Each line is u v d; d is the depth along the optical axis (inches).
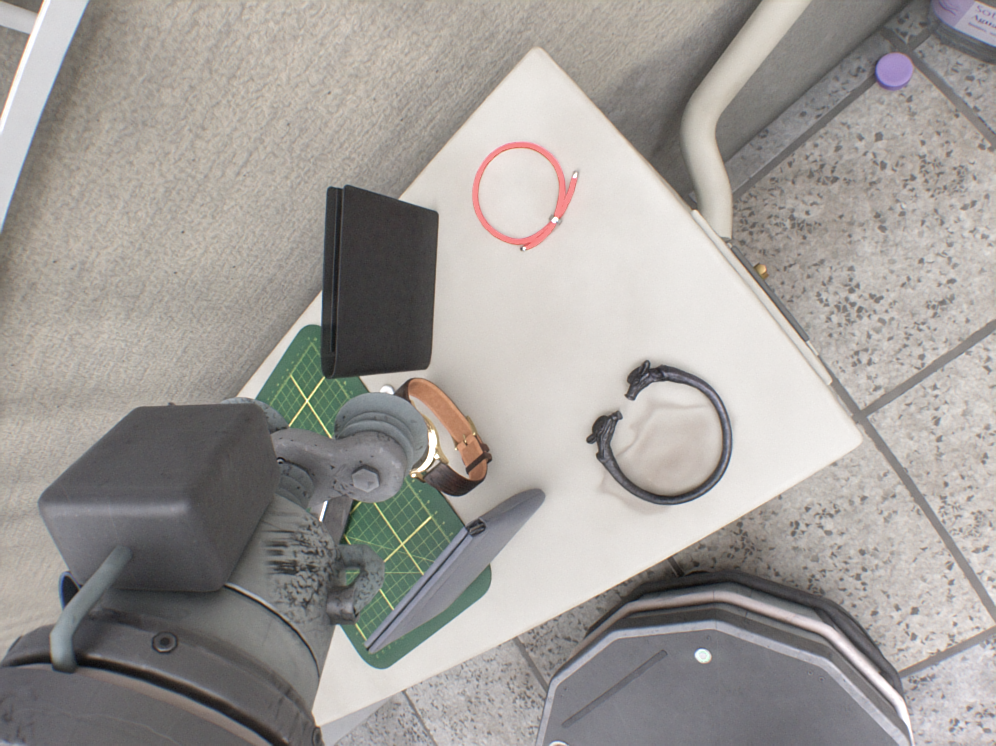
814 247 32.31
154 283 16.01
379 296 13.79
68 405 18.20
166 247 15.12
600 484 13.66
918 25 28.13
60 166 11.11
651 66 20.98
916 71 28.54
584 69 18.95
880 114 29.80
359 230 12.93
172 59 10.72
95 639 2.98
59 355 15.94
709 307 12.12
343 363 12.98
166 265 15.70
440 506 16.06
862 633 30.60
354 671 18.62
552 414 14.21
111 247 13.89
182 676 2.98
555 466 14.25
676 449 12.67
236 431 4.11
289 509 4.88
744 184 34.16
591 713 30.55
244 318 20.32
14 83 8.59
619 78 20.56
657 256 12.63
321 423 18.36
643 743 29.02
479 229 14.96
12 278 12.62
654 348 12.80
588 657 30.50
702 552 36.73
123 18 9.40
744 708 26.18
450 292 15.56
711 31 20.99
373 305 13.64
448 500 16.03
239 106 12.71
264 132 13.82
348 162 16.57
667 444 12.77
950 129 27.95
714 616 27.15
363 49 13.35
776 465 11.58
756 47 20.48
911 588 30.32
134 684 2.83
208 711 2.94
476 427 15.39
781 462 11.53
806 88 31.60
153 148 12.25
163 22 9.94
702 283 12.16
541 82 13.78
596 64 19.05
